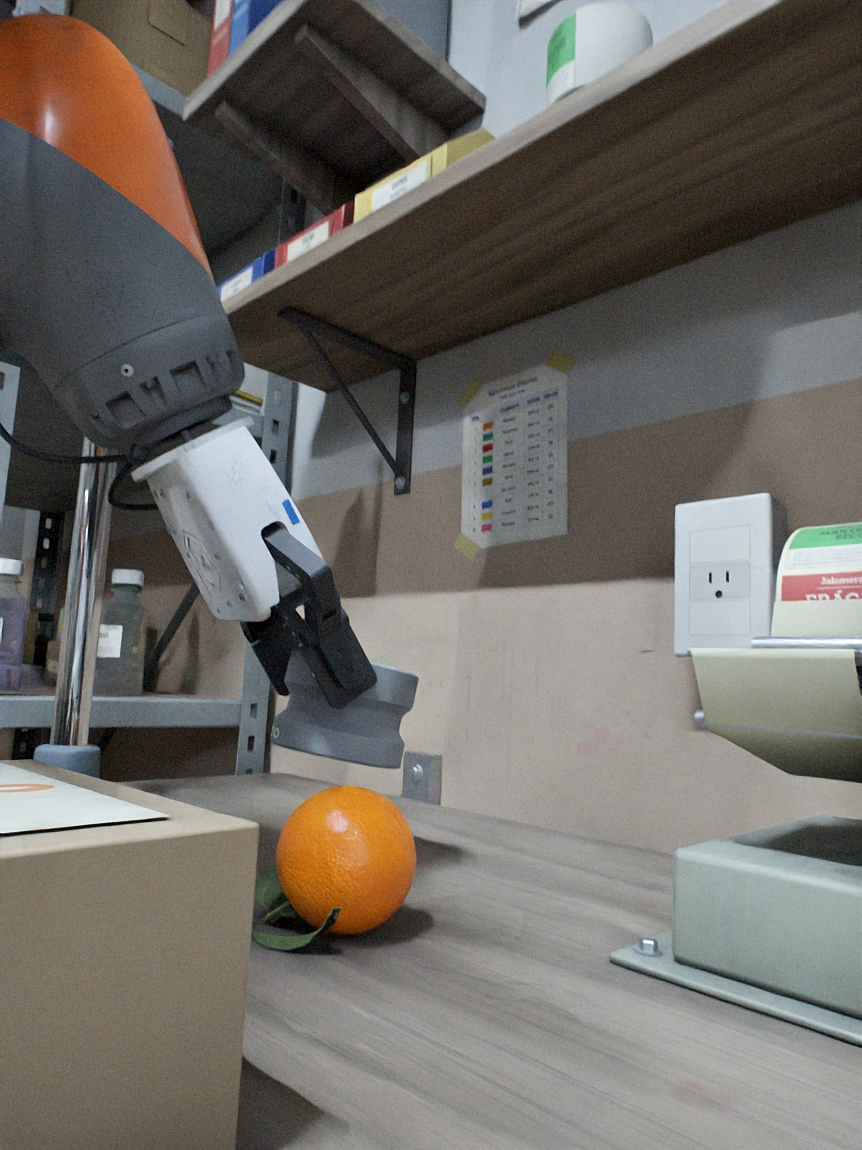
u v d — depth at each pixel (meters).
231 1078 0.182
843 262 0.553
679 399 0.631
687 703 0.594
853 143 0.493
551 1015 0.280
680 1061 0.250
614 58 0.563
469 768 0.739
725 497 0.593
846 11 0.399
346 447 0.941
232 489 0.406
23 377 0.808
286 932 0.355
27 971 0.151
